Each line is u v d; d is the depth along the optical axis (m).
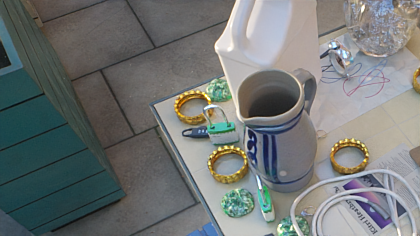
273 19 0.771
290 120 0.711
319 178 0.885
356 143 0.903
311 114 0.953
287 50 0.800
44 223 1.531
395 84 0.994
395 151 0.916
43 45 1.667
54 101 1.280
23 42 1.312
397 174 0.867
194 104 0.959
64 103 1.423
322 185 0.878
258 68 0.770
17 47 1.190
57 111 1.262
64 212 1.542
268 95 0.773
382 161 0.904
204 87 0.980
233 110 0.954
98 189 1.546
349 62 0.955
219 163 0.896
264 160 0.769
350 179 0.885
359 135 0.932
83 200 1.547
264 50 0.768
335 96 0.976
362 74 1.005
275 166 0.776
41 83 1.239
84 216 1.644
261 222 0.840
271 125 0.704
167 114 0.946
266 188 0.823
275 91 0.767
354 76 1.002
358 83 0.993
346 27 1.069
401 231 0.837
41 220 1.515
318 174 0.889
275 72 0.738
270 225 0.838
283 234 0.812
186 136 0.915
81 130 1.457
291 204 0.858
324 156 0.907
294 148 0.760
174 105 0.931
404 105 0.969
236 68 0.795
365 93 0.981
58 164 1.390
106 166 1.552
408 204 0.862
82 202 1.551
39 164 1.355
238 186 0.873
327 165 0.898
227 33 0.785
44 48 1.650
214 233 1.113
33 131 1.268
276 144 0.743
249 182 0.878
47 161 1.362
